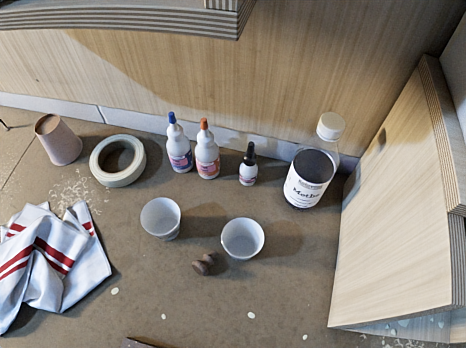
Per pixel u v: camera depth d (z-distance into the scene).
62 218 0.491
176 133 0.455
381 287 0.266
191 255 0.459
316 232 0.477
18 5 0.129
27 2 0.130
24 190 0.521
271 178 0.532
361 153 0.447
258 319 0.407
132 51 0.391
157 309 0.414
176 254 0.460
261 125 0.461
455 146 0.199
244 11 0.118
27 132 0.601
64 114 0.619
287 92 0.388
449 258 0.171
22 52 0.438
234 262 0.453
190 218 0.493
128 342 0.372
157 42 0.368
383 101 0.349
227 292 0.429
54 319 0.398
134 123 0.580
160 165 0.548
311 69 0.344
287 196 0.481
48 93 0.531
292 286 0.432
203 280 0.438
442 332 0.366
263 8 0.291
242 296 0.425
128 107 0.509
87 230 0.477
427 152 0.236
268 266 0.449
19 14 0.129
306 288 0.429
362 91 0.347
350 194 0.464
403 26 0.256
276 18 0.297
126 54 0.399
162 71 0.413
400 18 0.250
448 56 0.234
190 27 0.120
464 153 0.195
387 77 0.316
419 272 0.205
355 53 0.305
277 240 0.471
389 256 0.269
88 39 0.387
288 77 0.365
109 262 0.451
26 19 0.132
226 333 0.397
